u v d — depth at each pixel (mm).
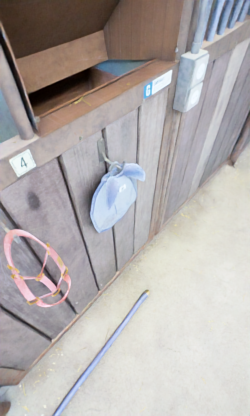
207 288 1586
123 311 1493
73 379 1281
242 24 1029
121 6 751
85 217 896
